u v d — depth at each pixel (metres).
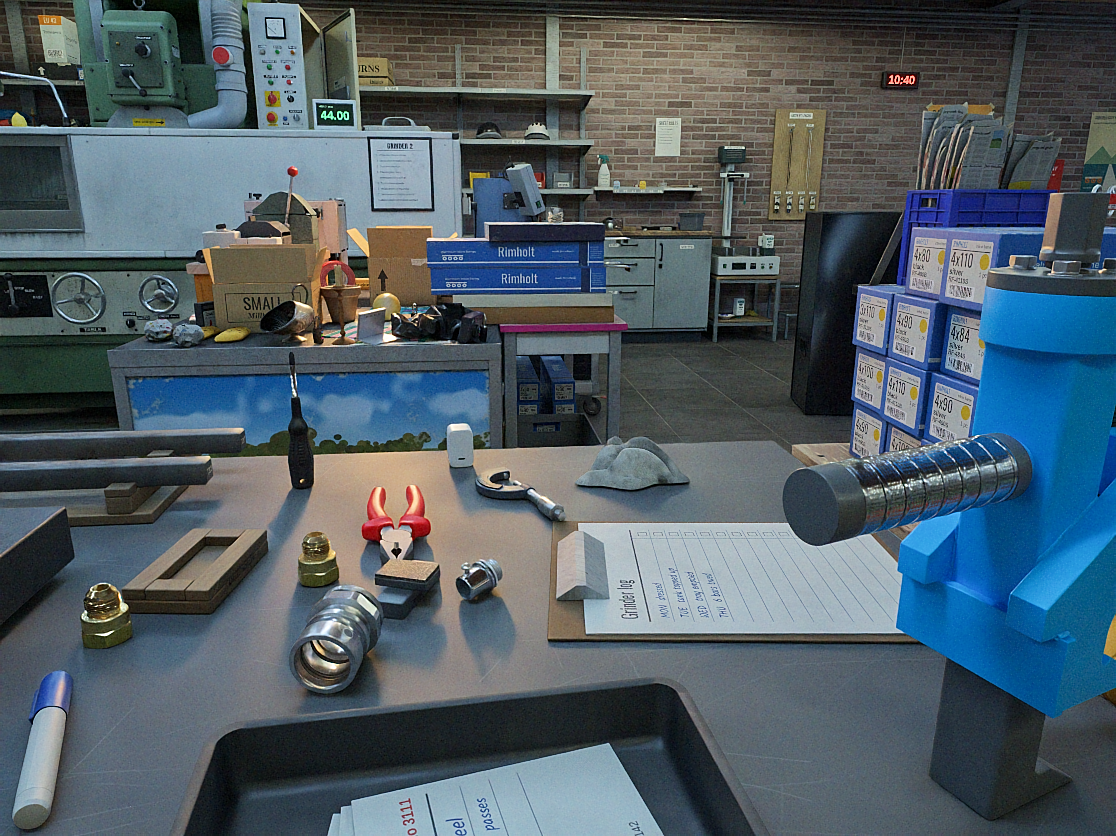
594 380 4.156
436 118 6.310
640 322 6.374
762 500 0.864
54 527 0.658
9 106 5.952
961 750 0.425
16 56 5.847
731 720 0.496
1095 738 0.480
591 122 6.455
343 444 1.966
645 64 6.379
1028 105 6.823
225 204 3.693
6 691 0.524
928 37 6.576
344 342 1.910
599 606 0.628
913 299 0.875
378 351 1.903
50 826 0.411
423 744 0.446
